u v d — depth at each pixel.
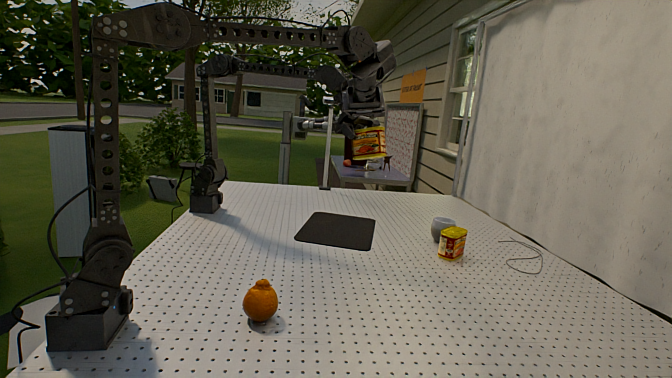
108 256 0.567
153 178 4.434
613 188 1.000
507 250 1.189
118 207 0.581
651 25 0.921
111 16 0.502
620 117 0.988
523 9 1.470
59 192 2.636
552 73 1.266
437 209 1.638
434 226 1.195
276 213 1.373
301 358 0.599
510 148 1.487
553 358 0.655
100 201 0.564
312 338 0.653
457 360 0.627
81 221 2.722
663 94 0.877
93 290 0.565
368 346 0.644
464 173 1.907
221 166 1.296
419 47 3.645
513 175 1.477
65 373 0.525
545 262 1.112
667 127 0.857
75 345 0.568
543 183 1.291
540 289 0.926
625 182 0.967
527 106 1.417
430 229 1.340
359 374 0.574
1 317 1.999
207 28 0.601
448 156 2.710
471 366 0.615
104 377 0.524
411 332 0.696
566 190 1.153
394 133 4.268
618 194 0.986
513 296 0.876
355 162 4.101
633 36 0.964
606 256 1.011
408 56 4.039
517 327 0.744
